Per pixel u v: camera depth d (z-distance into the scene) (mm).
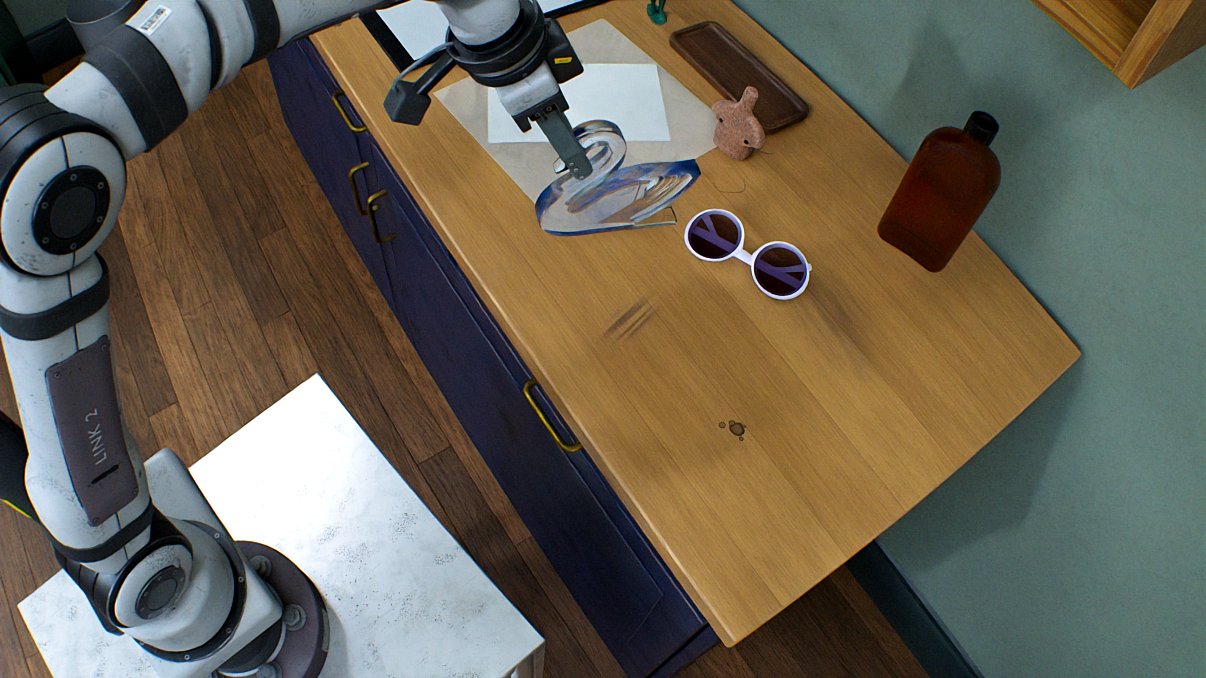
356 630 743
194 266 1862
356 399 1728
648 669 1209
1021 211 876
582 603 1400
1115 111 696
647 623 1058
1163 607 893
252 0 328
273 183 2010
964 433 792
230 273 1861
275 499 801
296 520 792
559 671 1480
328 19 376
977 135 728
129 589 439
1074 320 873
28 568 1436
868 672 1515
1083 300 848
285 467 819
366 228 1521
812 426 782
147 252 1872
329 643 733
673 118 976
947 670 1441
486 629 757
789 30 1075
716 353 815
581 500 1025
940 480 763
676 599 880
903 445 780
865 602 1591
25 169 252
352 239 1795
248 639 580
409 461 1668
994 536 1182
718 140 945
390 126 935
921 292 877
